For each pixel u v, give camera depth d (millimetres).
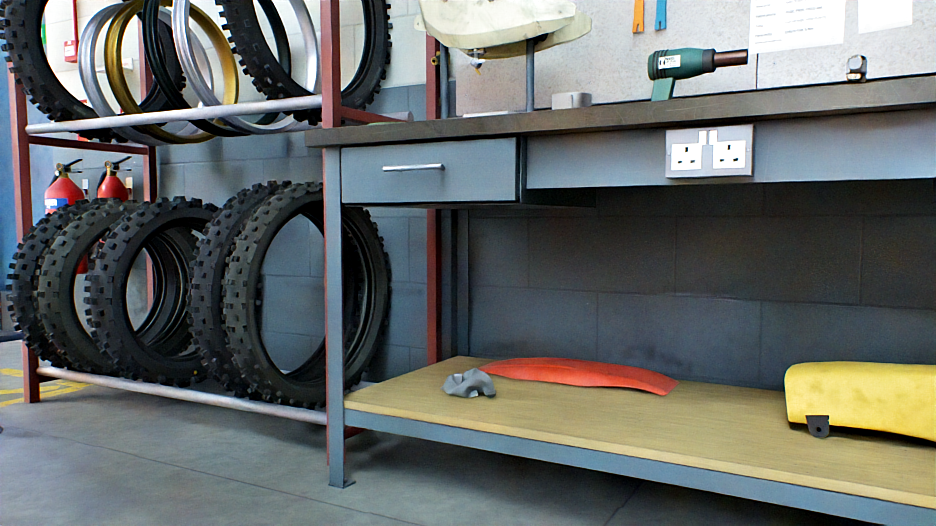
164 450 2001
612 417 1554
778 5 1751
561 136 1405
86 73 2243
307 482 1751
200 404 2495
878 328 1720
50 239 2325
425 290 2354
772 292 1830
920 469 1246
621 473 1366
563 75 2033
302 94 1974
